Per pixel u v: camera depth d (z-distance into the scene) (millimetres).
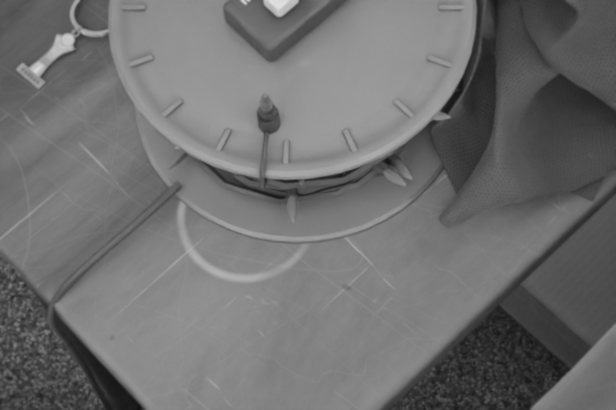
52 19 846
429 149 797
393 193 788
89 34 834
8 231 795
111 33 739
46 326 1588
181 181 796
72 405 1548
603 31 750
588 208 787
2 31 844
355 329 765
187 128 718
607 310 1434
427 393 1536
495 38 788
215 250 786
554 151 791
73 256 788
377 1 739
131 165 807
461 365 1551
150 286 779
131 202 799
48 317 788
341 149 710
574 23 737
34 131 818
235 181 794
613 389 668
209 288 777
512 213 786
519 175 760
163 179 799
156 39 736
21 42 841
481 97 812
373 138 711
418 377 763
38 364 1572
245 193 784
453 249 780
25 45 840
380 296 771
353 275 776
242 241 787
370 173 783
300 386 754
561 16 760
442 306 768
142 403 759
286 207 787
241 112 718
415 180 790
